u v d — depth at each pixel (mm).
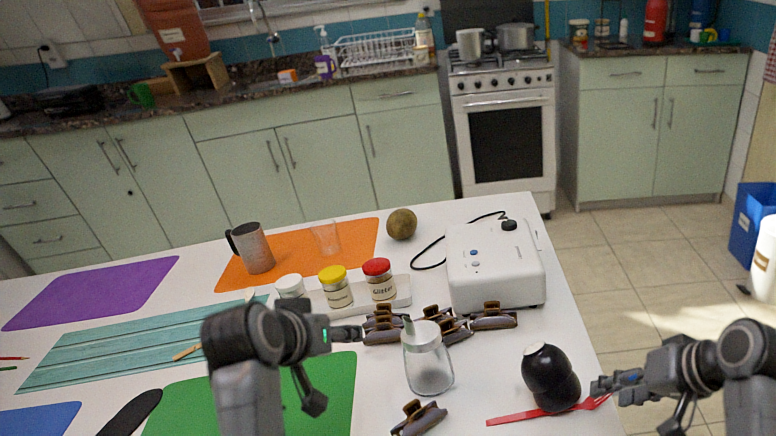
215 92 2239
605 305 2282
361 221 1281
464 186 2607
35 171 2220
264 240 1101
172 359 939
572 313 950
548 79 2251
